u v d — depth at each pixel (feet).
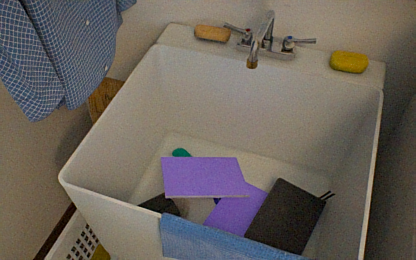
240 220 3.484
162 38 3.493
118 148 3.252
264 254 2.171
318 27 3.205
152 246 2.829
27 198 4.573
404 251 2.149
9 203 4.290
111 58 3.156
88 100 4.910
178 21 3.677
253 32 3.465
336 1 2.995
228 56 3.288
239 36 3.459
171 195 3.362
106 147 3.059
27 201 4.589
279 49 3.199
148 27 3.864
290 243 3.203
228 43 3.402
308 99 3.269
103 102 4.868
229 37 3.331
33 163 4.496
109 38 3.044
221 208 3.571
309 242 3.355
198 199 3.680
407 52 3.084
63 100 2.888
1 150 3.943
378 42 3.111
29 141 4.319
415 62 3.120
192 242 2.345
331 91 3.133
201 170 3.674
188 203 3.417
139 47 4.107
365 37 3.120
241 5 3.315
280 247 3.178
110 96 4.753
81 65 2.740
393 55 3.145
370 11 2.956
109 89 4.682
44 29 2.283
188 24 3.660
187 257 2.551
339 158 3.574
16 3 2.012
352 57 3.052
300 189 3.512
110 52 3.106
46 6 2.233
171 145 4.116
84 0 2.702
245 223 3.463
